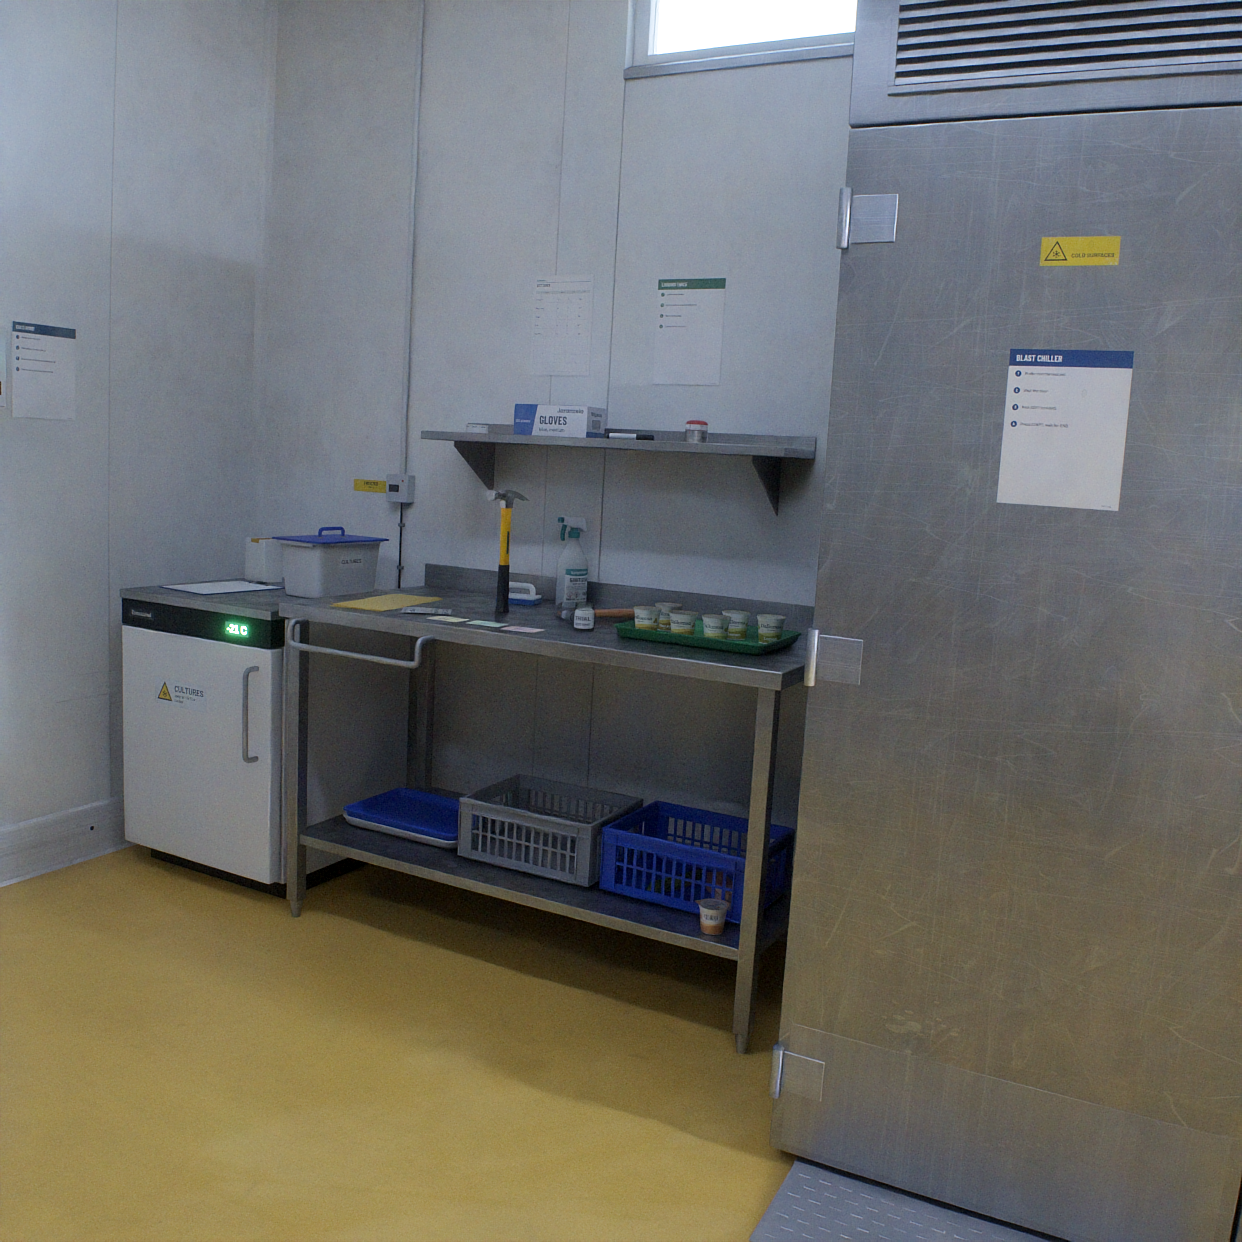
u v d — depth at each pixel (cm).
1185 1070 182.2
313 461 392.9
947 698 195.0
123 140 339.6
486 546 362.9
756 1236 196.5
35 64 310.7
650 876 298.3
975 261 185.9
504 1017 271.9
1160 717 179.4
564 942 316.8
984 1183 199.4
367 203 372.1
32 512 328.2
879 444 196.3
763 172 309.2
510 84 343.1
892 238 191.4
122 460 354.0
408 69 359.8
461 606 320.9
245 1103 228.3
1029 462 185.1
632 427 335.1
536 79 338.8
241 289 388.6
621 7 323.8
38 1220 187.8
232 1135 217.1
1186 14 167.9
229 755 327.6
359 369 379.9
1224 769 175.7
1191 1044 181.4
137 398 356.3
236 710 324.5
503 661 364.0
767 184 309.0
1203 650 175.6
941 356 190.0
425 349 366.7
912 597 196.2
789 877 294.7
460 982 288.8
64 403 332.9
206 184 369.6
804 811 209.1
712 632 272.9
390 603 317.0
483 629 281.2
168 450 369.5
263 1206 196.8
